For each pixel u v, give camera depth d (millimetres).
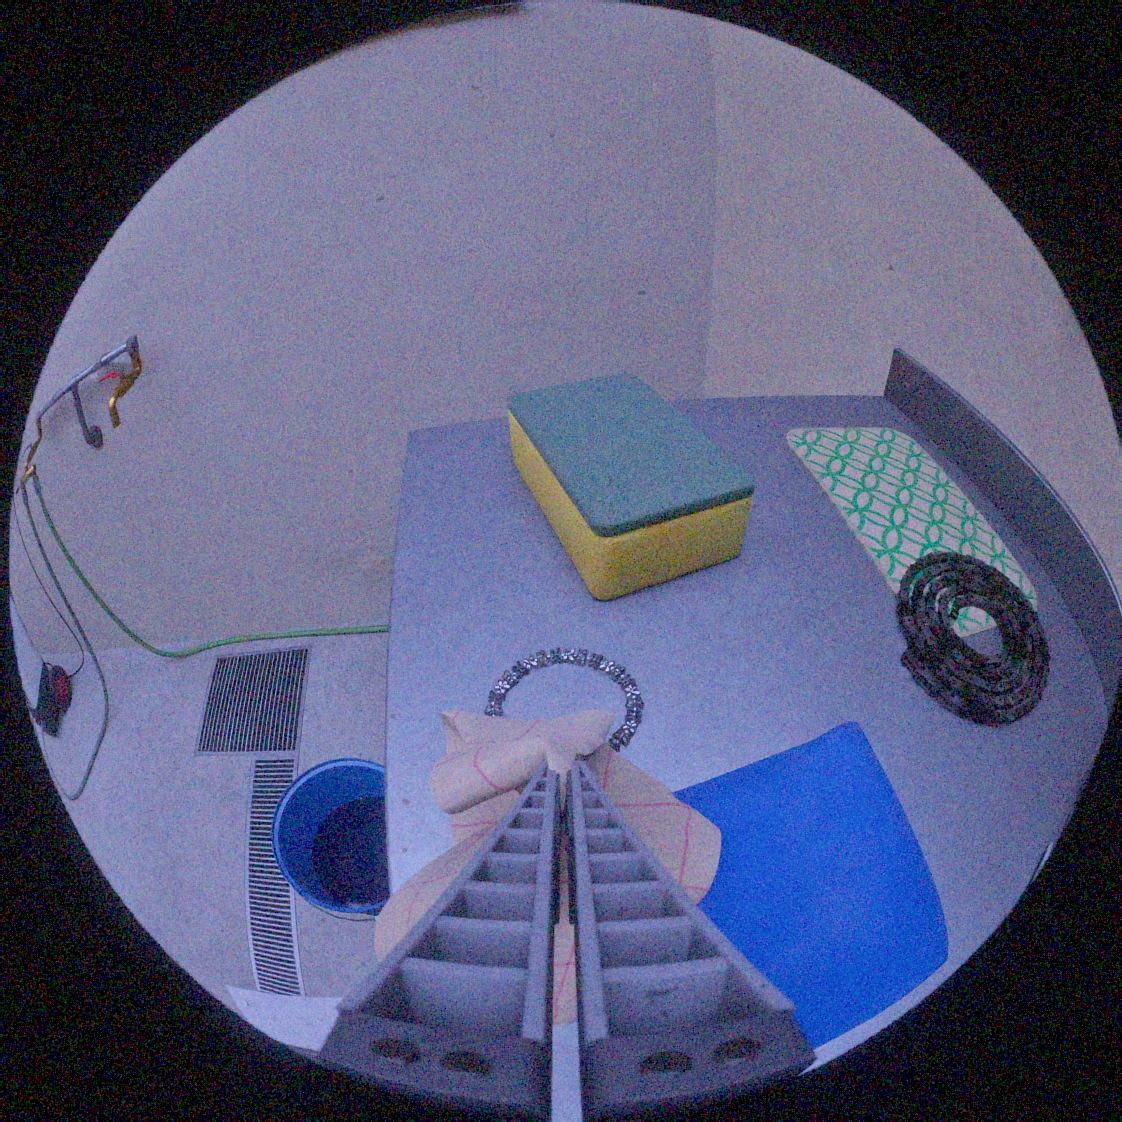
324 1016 638
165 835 898
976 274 334
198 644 1356
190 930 711
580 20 509
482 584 319
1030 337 291
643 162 776
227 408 946
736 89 593
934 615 275
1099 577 230
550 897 68
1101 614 226
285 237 745
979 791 197
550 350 1024
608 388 378
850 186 471
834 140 449
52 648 1251
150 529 1083
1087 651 242
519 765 147
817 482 384
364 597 1380
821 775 196
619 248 896
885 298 498
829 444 422
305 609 1371
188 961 613
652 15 487
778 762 224
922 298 435
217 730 1155
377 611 1422
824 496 373
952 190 298
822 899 164
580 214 839
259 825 976
